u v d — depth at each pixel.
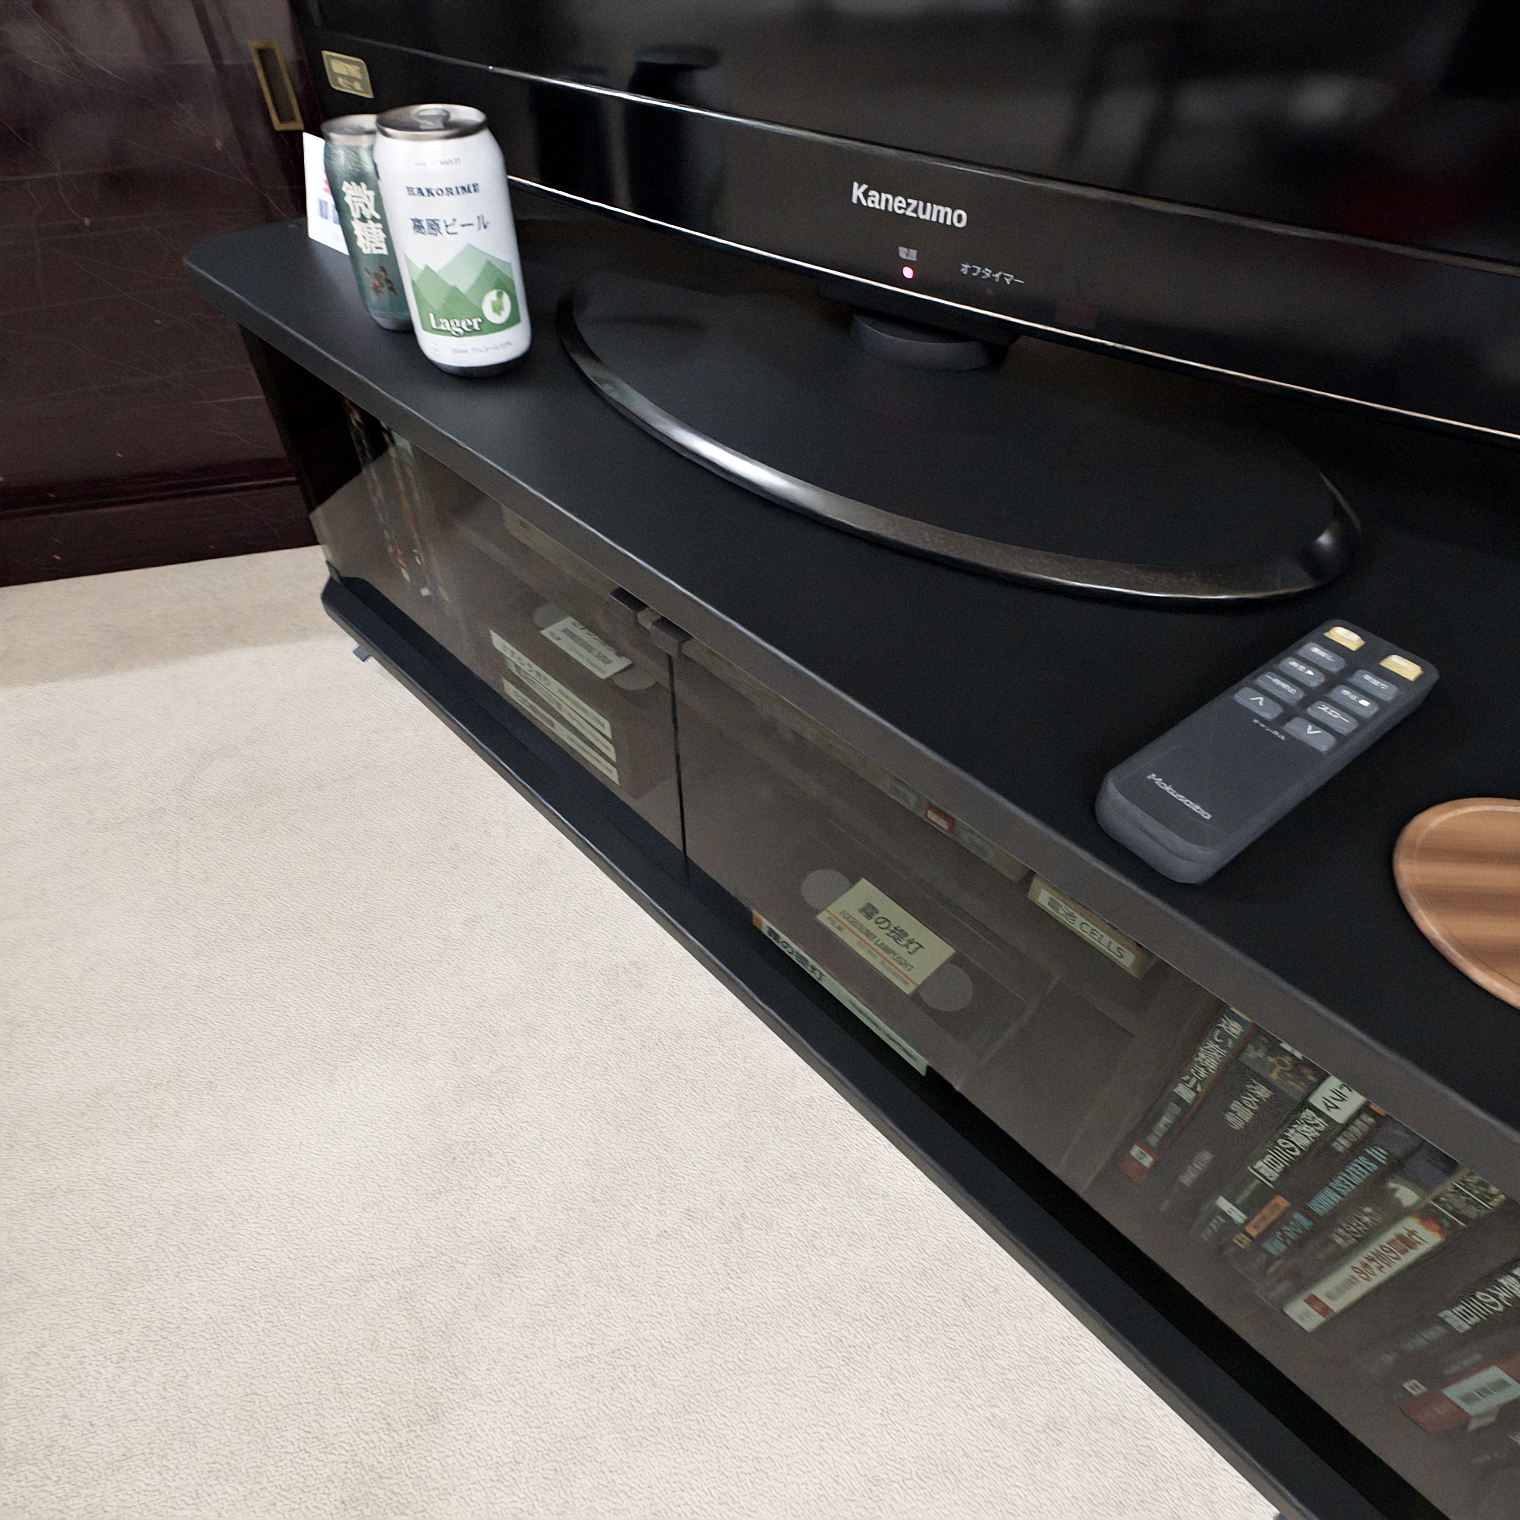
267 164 0.871
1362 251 0.384
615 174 0.568
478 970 0.711
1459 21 0.336
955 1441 0.516
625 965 0.715
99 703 0.908
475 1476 0.504
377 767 0.854
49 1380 0.534
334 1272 0.570
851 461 0.470
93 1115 0.635
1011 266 0.465
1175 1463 0.511
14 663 0.946
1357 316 0.397
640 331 0.573
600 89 0.544
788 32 0.468
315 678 0.935
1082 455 0.467
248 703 0.910
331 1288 0.565
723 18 0.483
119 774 0.845
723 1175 0.610
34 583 1.036
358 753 0.865
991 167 0.447
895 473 0.462
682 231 0.562
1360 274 0.388
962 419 0.488
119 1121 0.632
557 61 0.553
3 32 0.779
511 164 0.610
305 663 0.951
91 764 0.853
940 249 0.480
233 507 1.036
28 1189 0.603
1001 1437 0.518
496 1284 0.566
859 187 0.487
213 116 0.847
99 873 0.771
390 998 0.695
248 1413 0.523
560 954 0.721
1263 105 0.379
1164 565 0.417
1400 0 0.342
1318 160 0.379
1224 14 0.371
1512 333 0.372
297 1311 0.556
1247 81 0.378
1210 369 0.438
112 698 0.913
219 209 0.892
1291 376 0.423
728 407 0.508
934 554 0.436
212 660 0.952
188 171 0.868
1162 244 0.422
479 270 0.526
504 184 0.518
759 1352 0.543
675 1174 0.610
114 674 0.936
